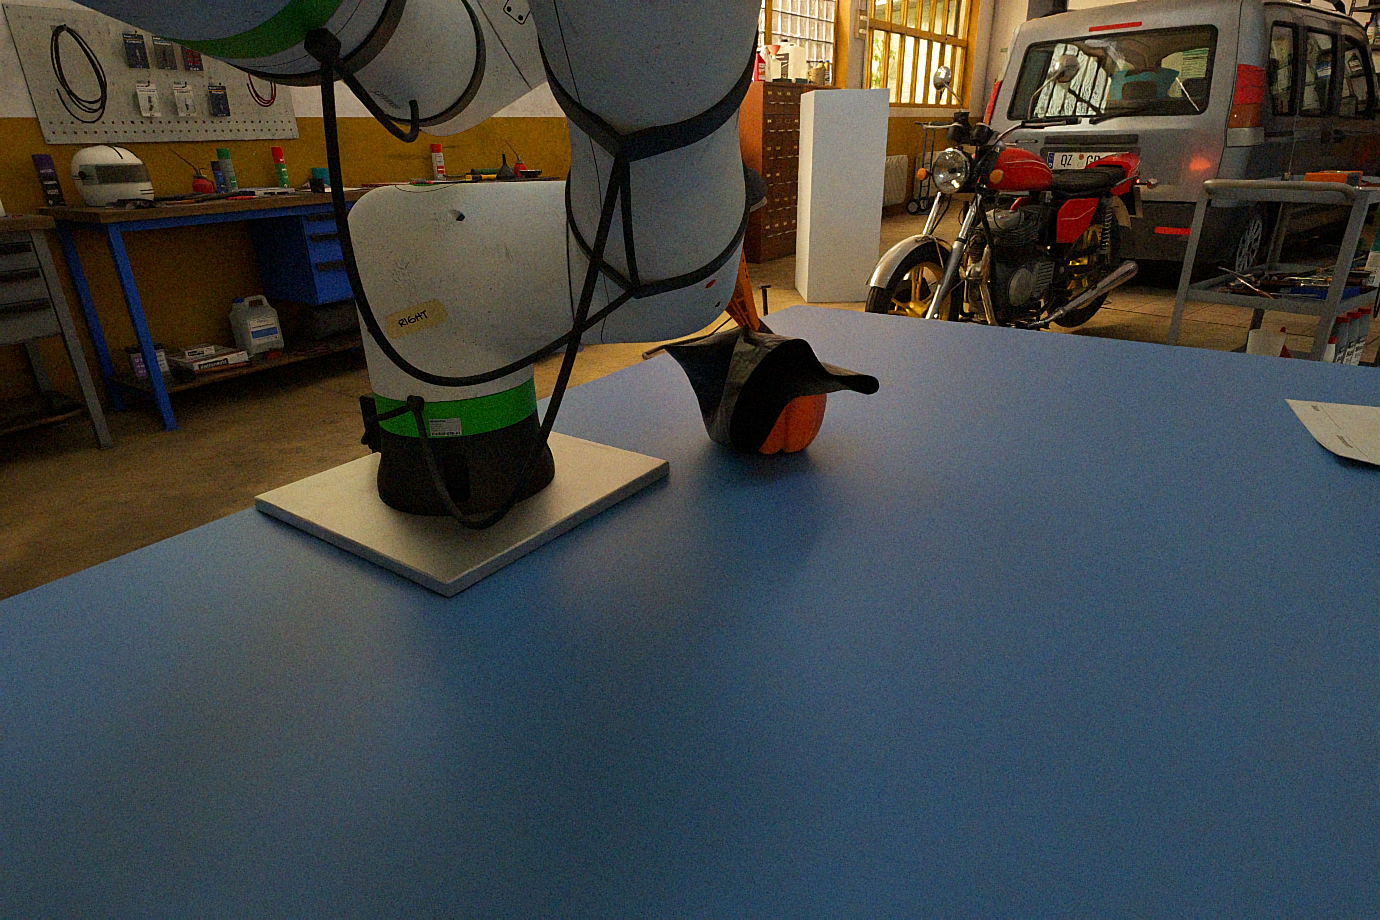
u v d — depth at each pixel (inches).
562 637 20.11
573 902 13.15
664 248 19.12
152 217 120.73
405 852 14.16
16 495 107.34
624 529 25.52
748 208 20.76
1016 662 18.72
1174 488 27.33
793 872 13.58
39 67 124.08
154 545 25.31
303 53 14.45
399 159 178.80
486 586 22.49
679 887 13.36
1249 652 18.85
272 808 15.17
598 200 18.02
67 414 119.43
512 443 26.05
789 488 28.12
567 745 16.54
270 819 14.93
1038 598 21.22
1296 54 191.75
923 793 15.12
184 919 13.04
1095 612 20.55
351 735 16.98
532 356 19.03
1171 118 189.09
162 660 19.63
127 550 91.89
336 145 14.51
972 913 12.79
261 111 152.20
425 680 18.65
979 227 149.33
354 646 19.97
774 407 28.19
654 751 16.32
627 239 17.26
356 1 14.24
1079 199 153.32
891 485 28.14
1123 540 24.03
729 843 14.17
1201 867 13.47
